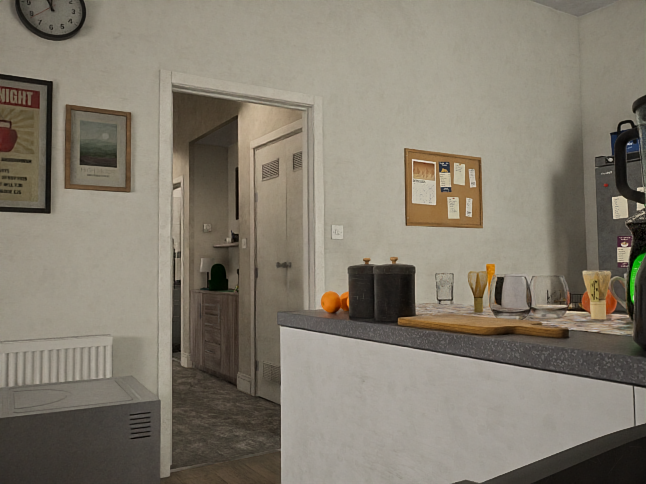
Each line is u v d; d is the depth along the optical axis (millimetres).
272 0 3411
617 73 4639
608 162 4025
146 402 2038
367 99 3736
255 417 4095
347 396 1379
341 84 3636
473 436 1040
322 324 1480
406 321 1233
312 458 1509
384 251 3744
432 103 4027
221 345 5448
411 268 1341
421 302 3882
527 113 4541
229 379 5398
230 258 6435
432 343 1135
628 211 3895
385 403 1256
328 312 1639
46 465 1882
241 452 3317
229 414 4188
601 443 382
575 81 4880
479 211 4198
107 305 2844
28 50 2720
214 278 5743
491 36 4373
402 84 3895
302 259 4170
